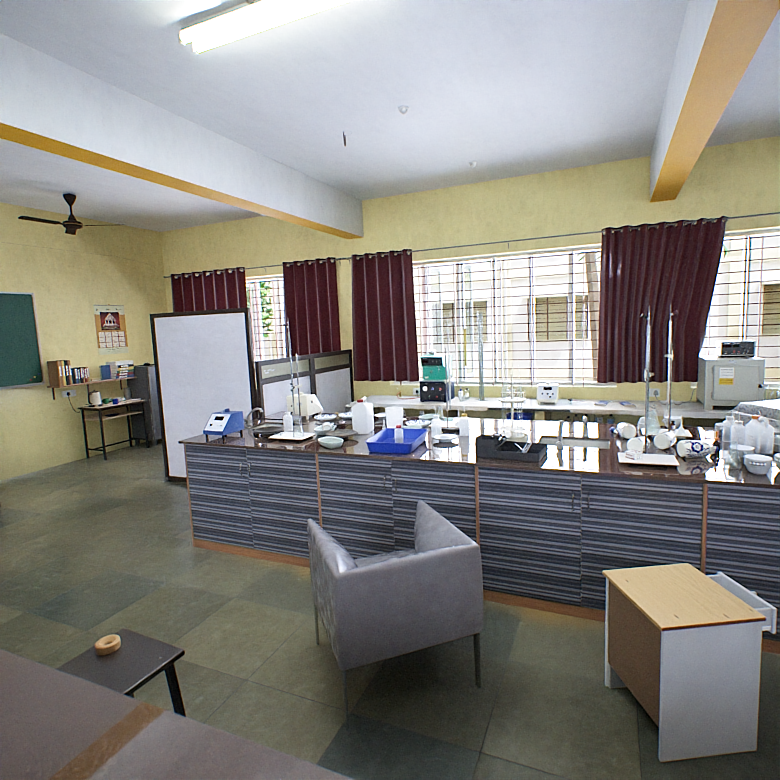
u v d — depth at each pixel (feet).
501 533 9.999
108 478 20.370
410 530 10.810
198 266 27.095
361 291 23.135
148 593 11.165
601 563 9.297
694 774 6.239
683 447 9.576
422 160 17.578
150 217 24.389
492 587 10.218
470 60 10.987
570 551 9.498
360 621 6.955
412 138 15.457
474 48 10.511
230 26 8.896
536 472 9.570
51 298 22.499
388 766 6.533
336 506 11.499
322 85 11.839
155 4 8.687
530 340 21.332
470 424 13.667
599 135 15.869
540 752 6.648
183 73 11.028
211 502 13.044
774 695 7.461
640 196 18.398
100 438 24.716
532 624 9.443
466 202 20.948
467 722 7.197
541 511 9.624
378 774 6.423
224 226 26.074
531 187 19.858
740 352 16.786
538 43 10.422
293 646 9.086
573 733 6.930
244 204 16.136
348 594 6.875
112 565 12.606
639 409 17.383
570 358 20.782
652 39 10.452
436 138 15.541
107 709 3.767
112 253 25.228
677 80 10.703
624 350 19.088
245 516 12.637
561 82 12.191
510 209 20.280
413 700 7.661
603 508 9.162
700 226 17.402
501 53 10.752
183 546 13.556
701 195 17.649
